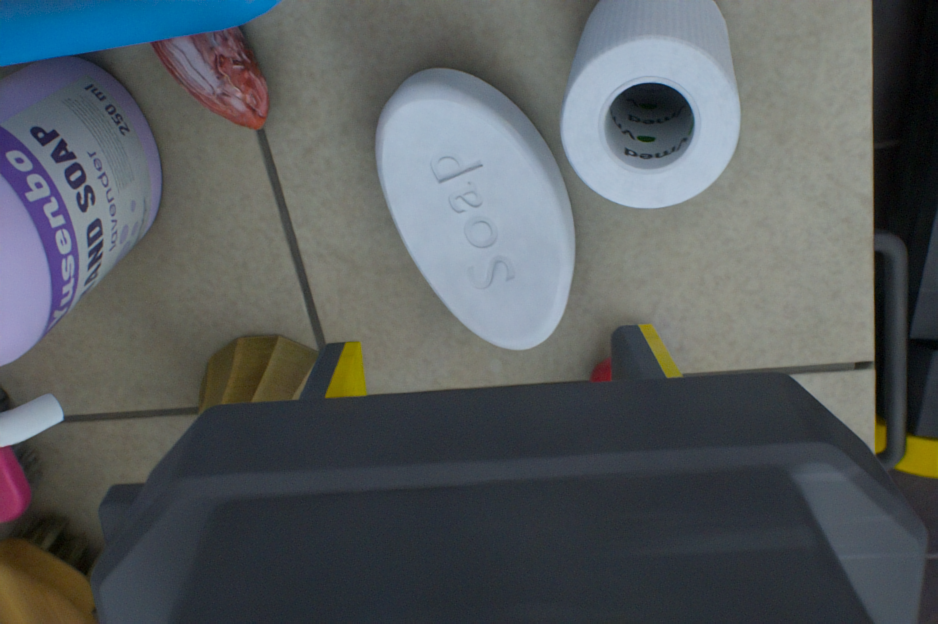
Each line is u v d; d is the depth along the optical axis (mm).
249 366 389
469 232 334
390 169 324
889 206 1127
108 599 148
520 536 129
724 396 154
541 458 142
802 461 140
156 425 429
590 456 141
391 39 333
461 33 328
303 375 389
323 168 359
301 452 147
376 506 138
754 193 336
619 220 349
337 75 342
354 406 159
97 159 325
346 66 340
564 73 328
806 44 311
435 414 155
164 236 383
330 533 133
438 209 331
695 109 251
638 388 159
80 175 315
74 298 323
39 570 435
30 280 292
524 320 337
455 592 120
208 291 392
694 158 257
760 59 316
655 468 140
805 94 318
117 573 146
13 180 288
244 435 153
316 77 343
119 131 340
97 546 470
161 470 158
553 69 328
